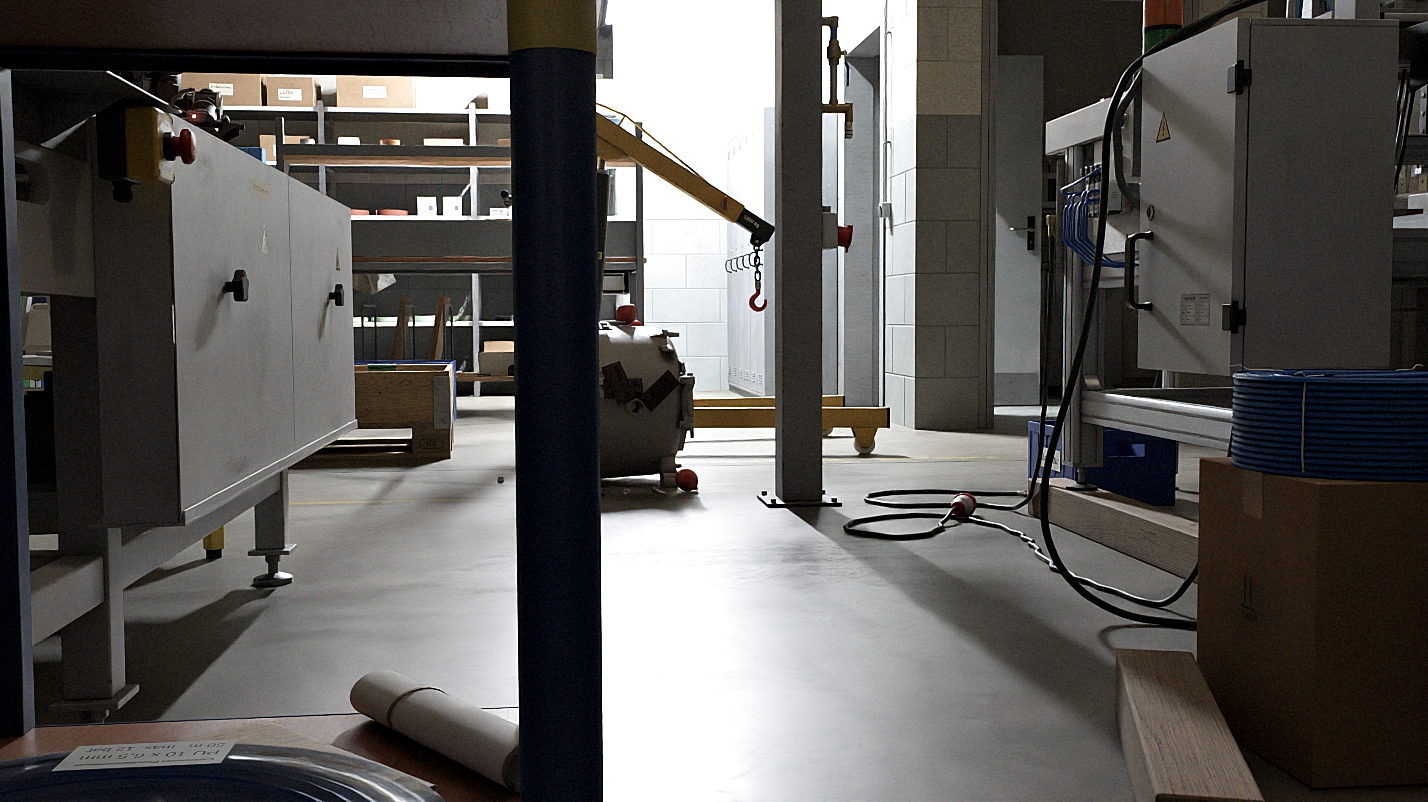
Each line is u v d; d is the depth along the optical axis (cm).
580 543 44.1
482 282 1012.9
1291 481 168.7
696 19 1018.8
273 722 125.0
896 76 704.4
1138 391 363.5
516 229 43.8
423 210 960.9
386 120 987.5
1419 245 244.4
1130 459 404.2
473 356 1015.4
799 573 303.0
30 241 147.6
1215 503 188.0
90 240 166.5
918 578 296.7
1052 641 239.5
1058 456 415.0
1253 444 175.7
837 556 324.0
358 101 949.9
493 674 219.3
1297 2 236.9
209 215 186.7
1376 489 163.9
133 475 169.9
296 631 250.2
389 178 1000.9
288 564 317.8
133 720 196.0
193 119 307.8
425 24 109.2
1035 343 840.4
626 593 282.2
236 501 251.5
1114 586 287.4
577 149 43.3
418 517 390.4
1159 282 240.0
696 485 443.5
